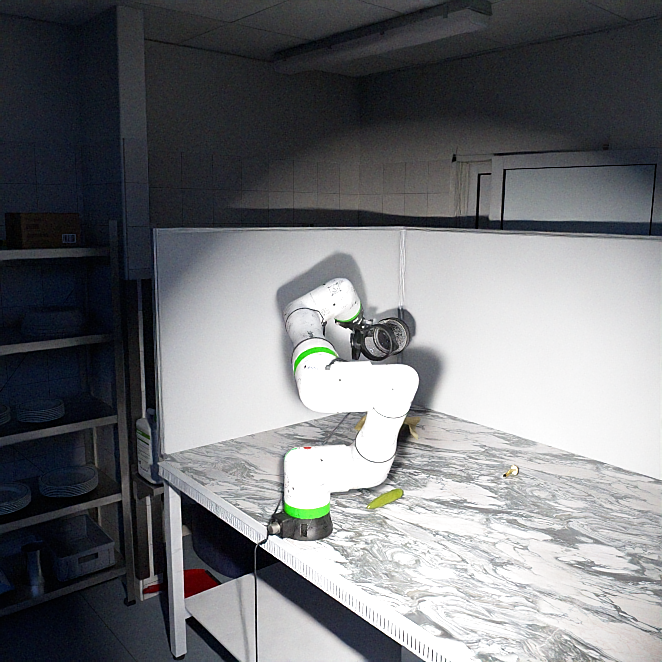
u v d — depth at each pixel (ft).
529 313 8.766
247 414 8.978
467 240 9.436
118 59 8.555
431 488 7.345
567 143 9.970
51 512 8.841
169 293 7.977
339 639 7.908
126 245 9.002
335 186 13.145
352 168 13.367
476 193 11.768
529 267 8.692
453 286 9.726
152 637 9.083
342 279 6.369
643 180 8.951
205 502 7.128
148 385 9.511
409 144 12.388
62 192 9.725
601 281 7.932
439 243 9.846
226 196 11.557
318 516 6.149
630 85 9.145
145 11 8.751
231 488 7.285
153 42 10.288
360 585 5.404
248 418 8.998
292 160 12.371
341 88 12.882
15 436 8.392
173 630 8.538
